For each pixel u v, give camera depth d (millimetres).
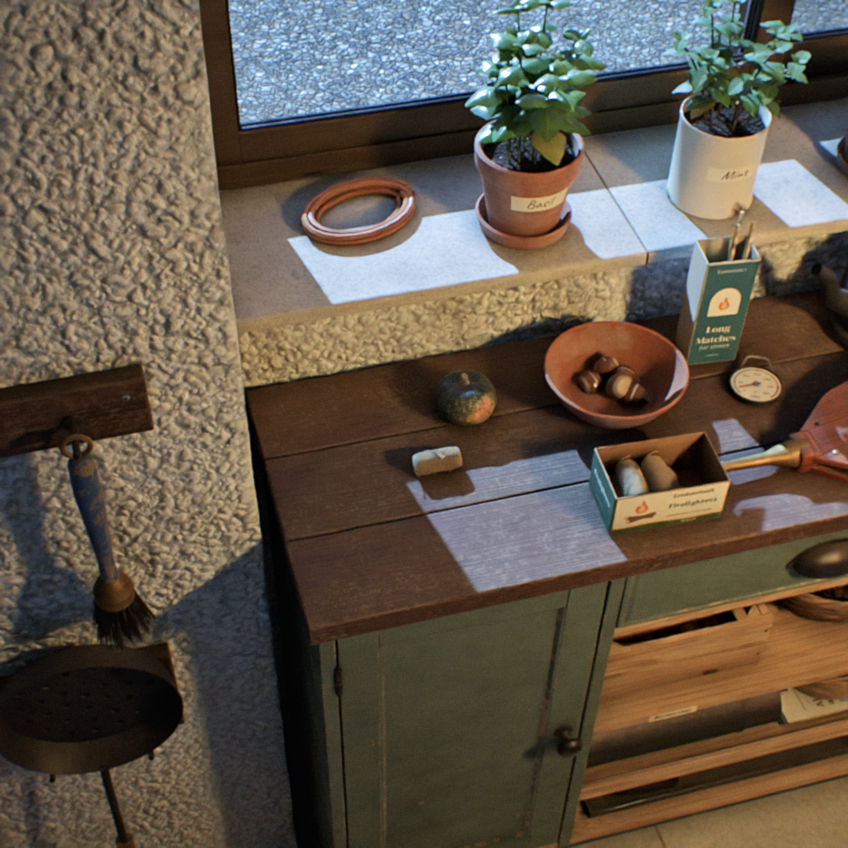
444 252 1612
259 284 1567
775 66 1501
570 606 1523
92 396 1230
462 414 1550
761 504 1504
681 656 1763
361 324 1611
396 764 1694
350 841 1799
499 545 1458
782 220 1664
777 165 1745
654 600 1563
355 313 1561
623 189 1704
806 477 1533
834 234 1718
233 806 1892
